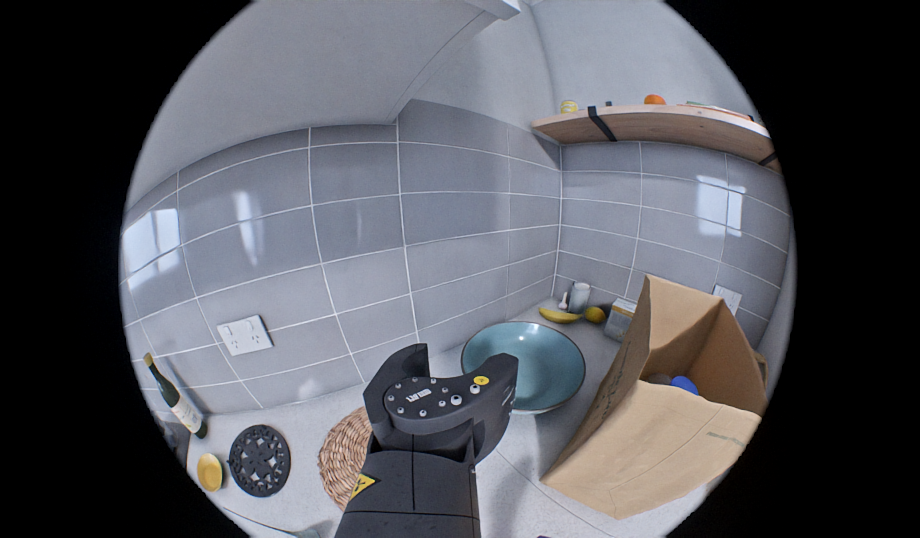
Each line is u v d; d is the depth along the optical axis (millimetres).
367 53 100
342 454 216
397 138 314
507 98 423
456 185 411
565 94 488
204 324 158
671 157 283
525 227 578
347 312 348
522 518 119
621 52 221
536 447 246
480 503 157
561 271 737
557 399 322
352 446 238
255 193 198
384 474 51
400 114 297
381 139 297
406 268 400
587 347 481
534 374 412
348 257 327
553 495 147
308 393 321
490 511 141
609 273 564
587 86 405
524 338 521
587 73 374
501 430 125
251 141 161
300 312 292
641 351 127
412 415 84
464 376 122
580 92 438
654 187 365
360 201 312
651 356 249
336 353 350
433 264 432
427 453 71
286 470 136
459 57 311
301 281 284
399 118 299
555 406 266
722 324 106
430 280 438
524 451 243
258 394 241
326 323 326
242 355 219
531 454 234
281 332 273
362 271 348
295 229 259
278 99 112
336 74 118
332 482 156
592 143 489
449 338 519
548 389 362
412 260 401
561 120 388
